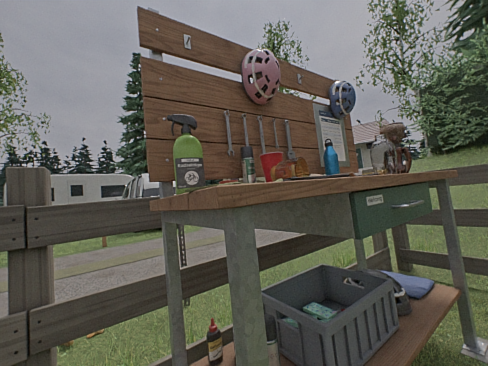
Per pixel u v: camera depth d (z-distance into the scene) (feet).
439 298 3.008
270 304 2.373
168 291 2.308
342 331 1.942
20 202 2.113
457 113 15.700
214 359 2.225
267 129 3.274
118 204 2.510
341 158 4.297
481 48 14.399
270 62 2.897
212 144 2.710
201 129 2.650
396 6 40.726
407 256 5.840
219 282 3.085
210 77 2.820
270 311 2.429
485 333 3.369
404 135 2.691
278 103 3.484
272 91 3.085
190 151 2.154
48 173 2.364
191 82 2.656
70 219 2.251
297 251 4.028
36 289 2.099
